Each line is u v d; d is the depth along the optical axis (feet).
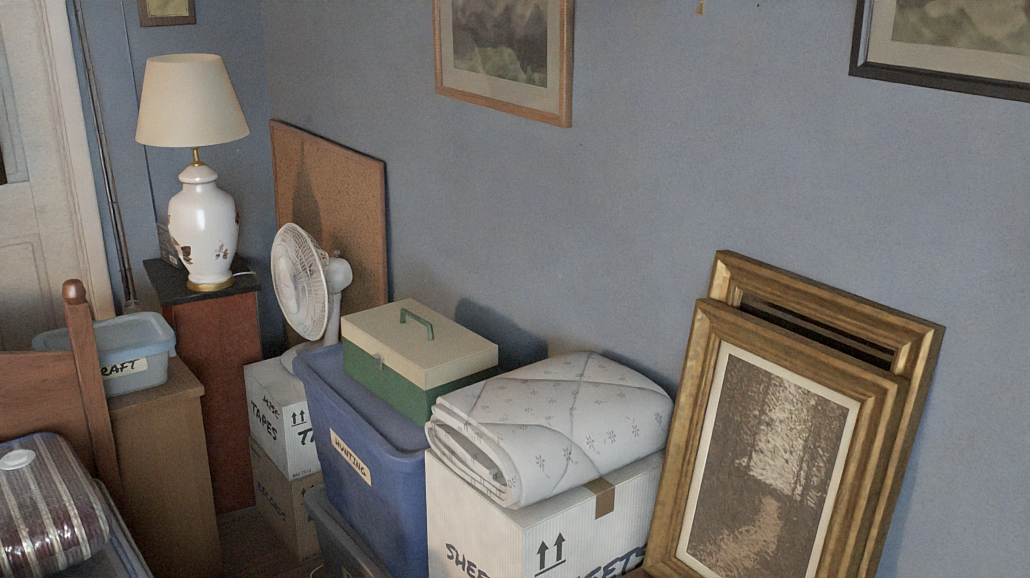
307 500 7.857
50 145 9.704
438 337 6.769
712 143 5.279
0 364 6.609
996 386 4.178
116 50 9.555
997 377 4.165
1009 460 4.200
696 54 5.234
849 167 4.572
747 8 4.874
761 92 4.917
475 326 7.928
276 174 10.634
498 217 7.272
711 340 5.226
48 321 10.277
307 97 9.814
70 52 9.248
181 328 8.965
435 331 6.870
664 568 5.652
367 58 8.510
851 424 4.586
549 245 6.792
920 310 4.416
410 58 7.868
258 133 10.767
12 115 9.430
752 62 4.923
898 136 4.317
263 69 10.567
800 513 4.874
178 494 8.307
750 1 4.848
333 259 9.064
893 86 4.284
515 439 5.150
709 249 5.476
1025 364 4.045
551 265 6.825
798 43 4.661
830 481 4.712
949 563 4.575
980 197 4.054
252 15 10.300
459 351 6.548
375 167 8.577
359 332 6.915
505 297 7.437
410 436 6.369
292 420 8.570
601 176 6.144
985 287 4.123
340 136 9.344
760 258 5.168
